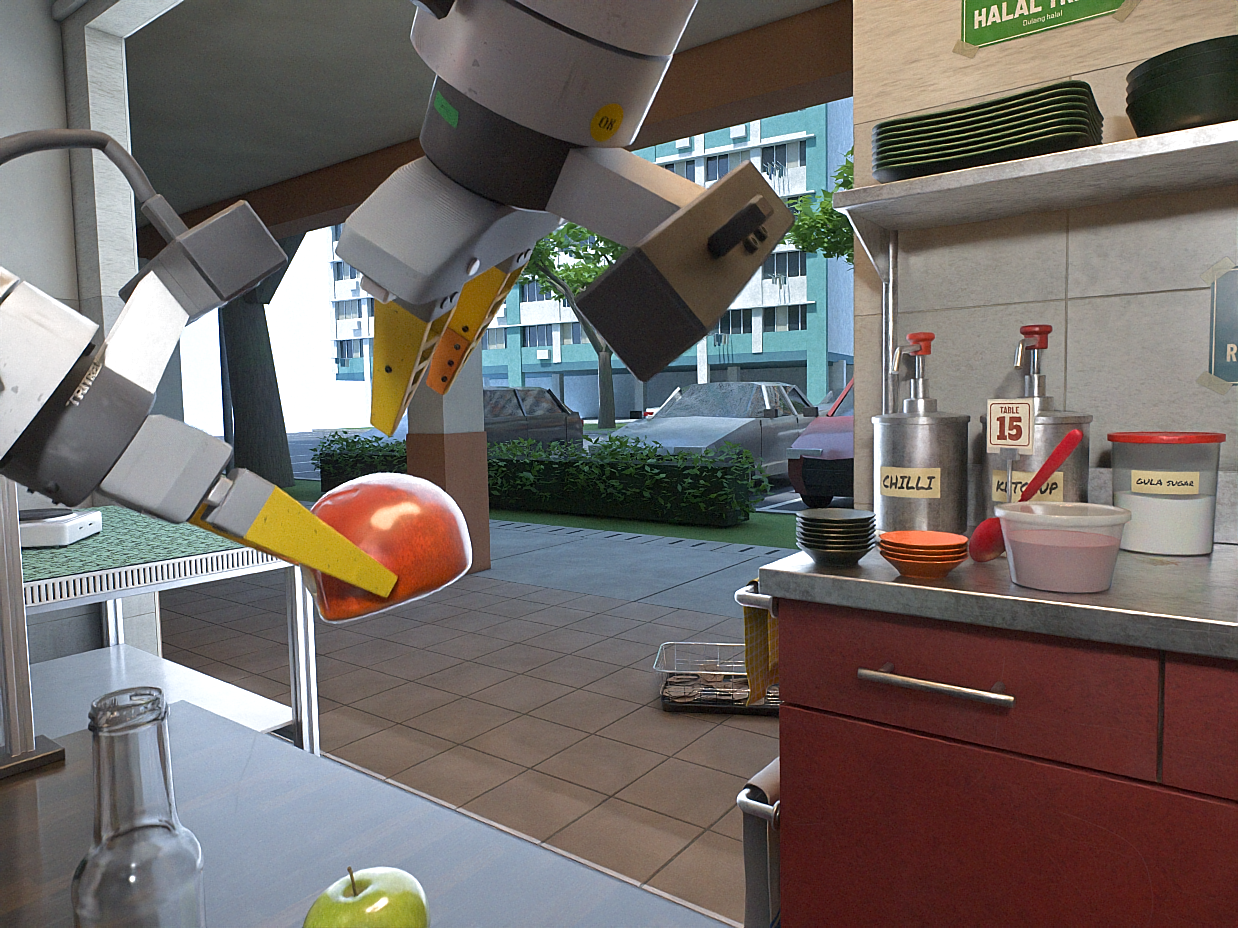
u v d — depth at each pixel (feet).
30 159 9.651
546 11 0.692
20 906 1.890
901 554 2.778
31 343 0.900
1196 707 2.351
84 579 5.588
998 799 2.695
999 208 3.533
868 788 2.962
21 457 0.935
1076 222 3.621
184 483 0.922
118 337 1.016
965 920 2.786
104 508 9.407
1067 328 3.671
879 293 4.166
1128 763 2.463
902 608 2.729
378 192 0.800
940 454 3.560
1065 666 2.548
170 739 2.834
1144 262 3.480
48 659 9.927
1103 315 3.584
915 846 2.873
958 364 3.960
